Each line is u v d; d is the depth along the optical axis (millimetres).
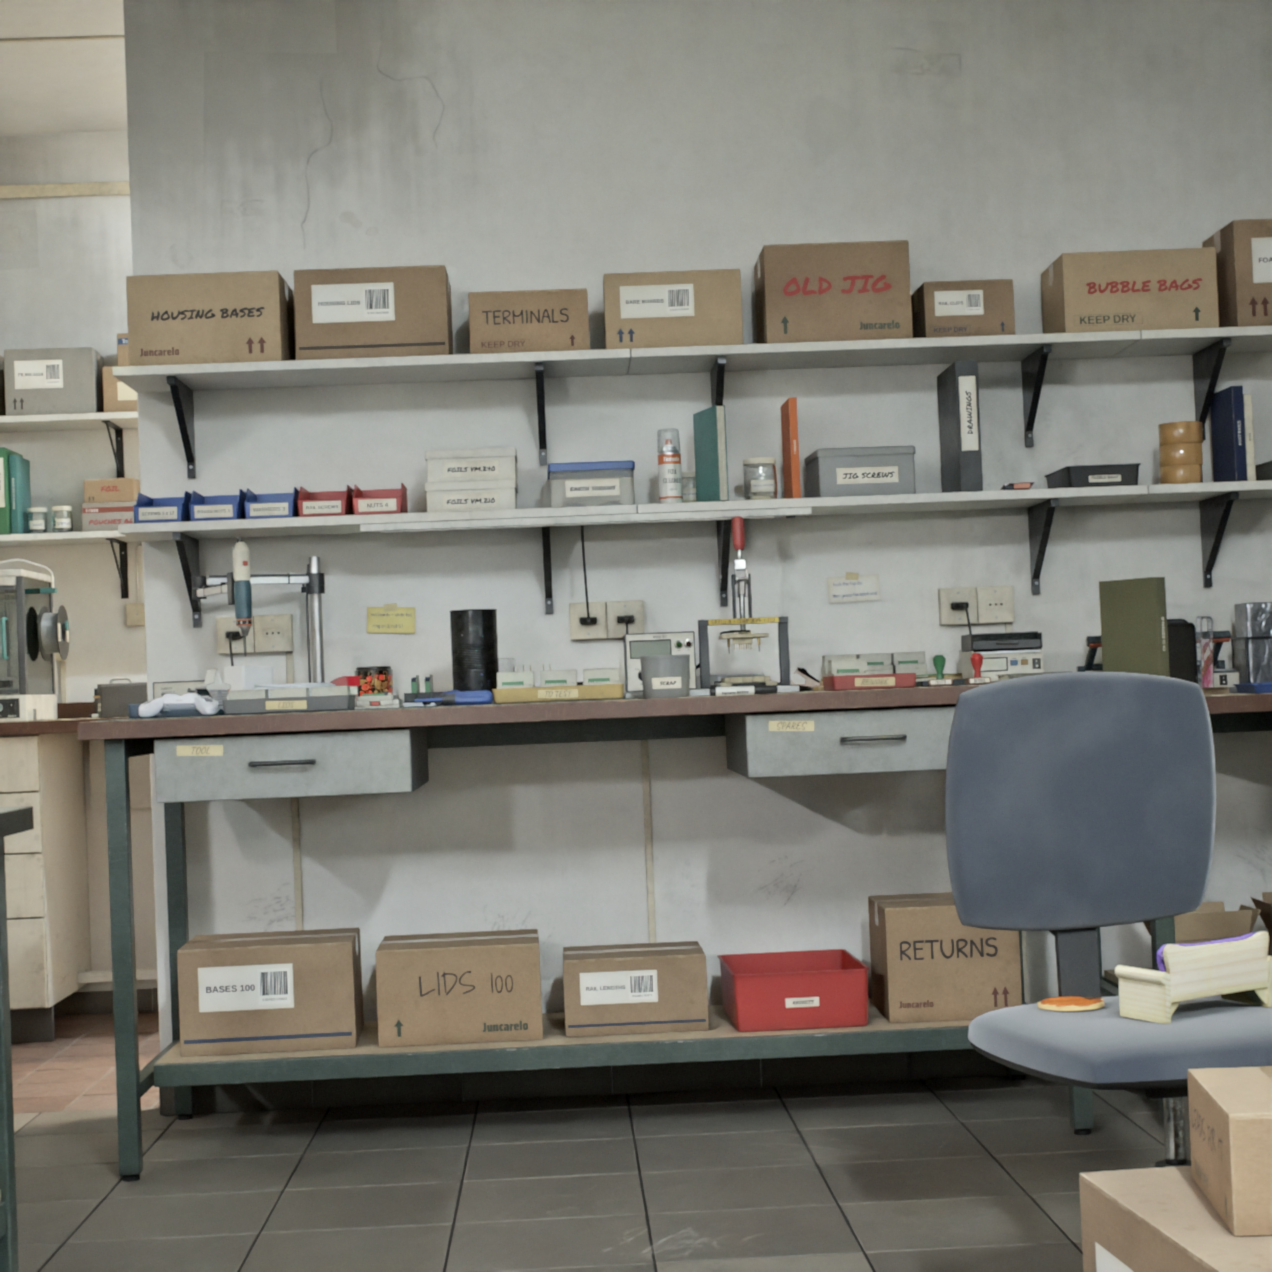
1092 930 3221
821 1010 4656
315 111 5147
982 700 3122
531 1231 3841
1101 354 5133
